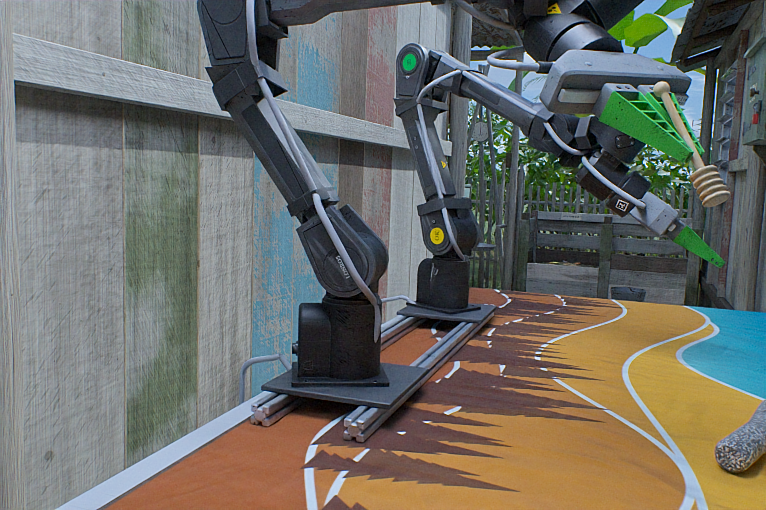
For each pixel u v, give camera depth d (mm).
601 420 709
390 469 572
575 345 1036
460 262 1117
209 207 1657
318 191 696
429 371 837
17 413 1041
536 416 714
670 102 545
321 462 581
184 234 1569
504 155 8955
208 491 521
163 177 1484
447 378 840
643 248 6672
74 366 1279
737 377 891
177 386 1584
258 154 717
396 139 2798
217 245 1701
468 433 659
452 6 5096
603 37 601
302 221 716
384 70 2740
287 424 666
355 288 688
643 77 585
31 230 1165
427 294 1157
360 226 755
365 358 713
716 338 1120
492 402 755
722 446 586
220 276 1723
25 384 1176
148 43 1409
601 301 1437
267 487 531
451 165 3721
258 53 757
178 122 1520
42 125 1171
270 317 1984
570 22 625
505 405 746
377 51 2652
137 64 1319
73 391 1281
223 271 1735
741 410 758
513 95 1034
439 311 1117
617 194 948
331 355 713
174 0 1477
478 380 836
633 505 523
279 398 679
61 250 1230
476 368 889
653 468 593
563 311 1309
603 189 955
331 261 689
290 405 698
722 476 581
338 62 2310
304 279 2179
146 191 1435
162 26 1446
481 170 6745
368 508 503
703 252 924
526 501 523
